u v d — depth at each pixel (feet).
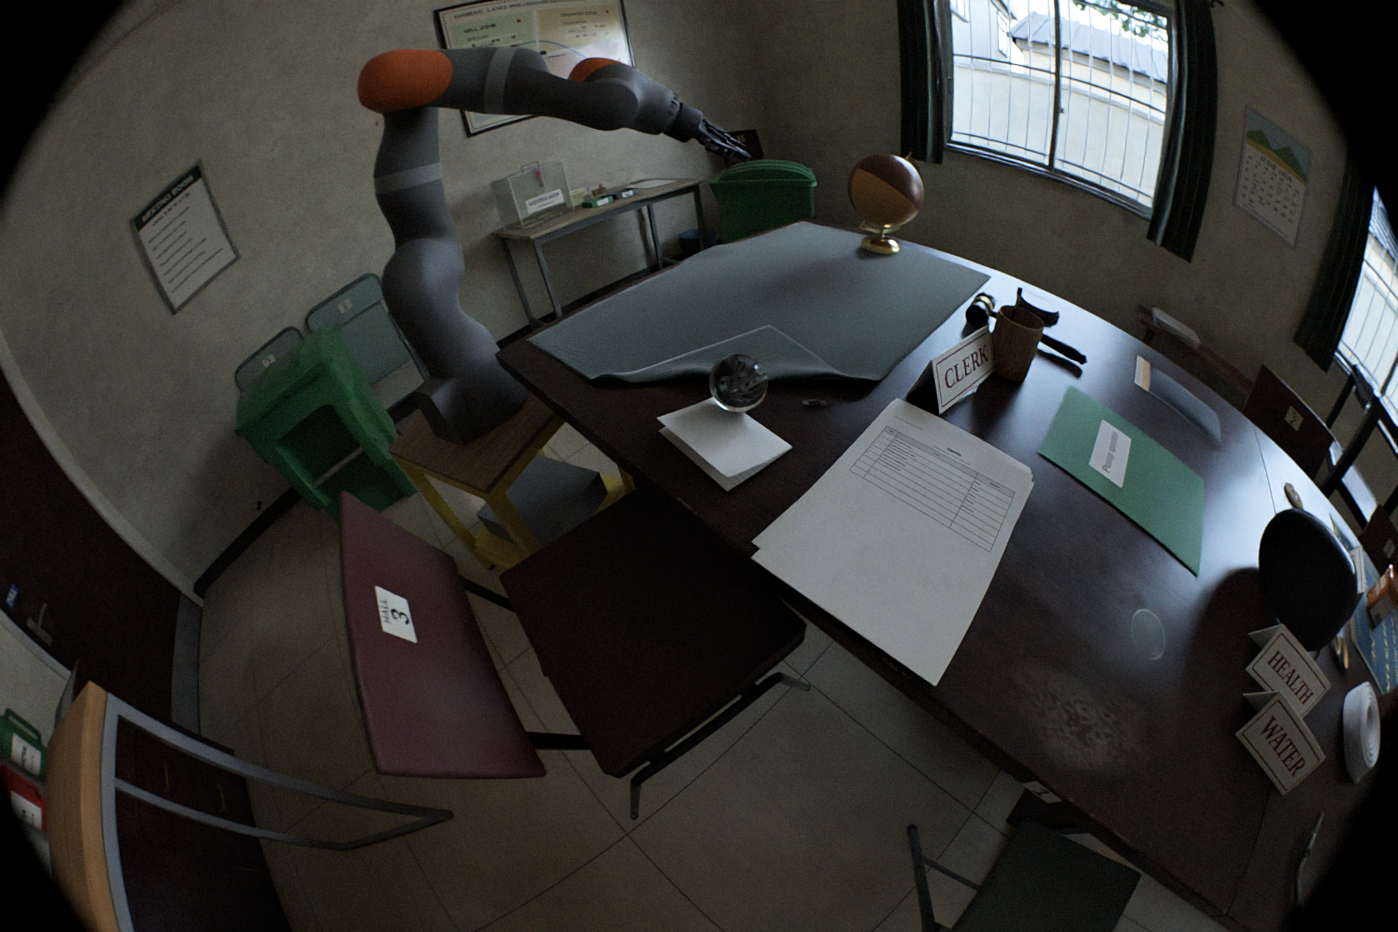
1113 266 4.768
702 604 2.262
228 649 3.982
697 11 5.564
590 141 6.508
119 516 2.890
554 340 2.665
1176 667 0.768
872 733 2.937
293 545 5.304
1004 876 1.142
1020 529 1.299
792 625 2.108
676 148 7.724
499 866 2.454
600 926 2.114
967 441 1.560
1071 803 0.671
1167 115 1.984
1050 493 1.369
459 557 4.712
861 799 2.598
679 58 6.243
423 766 0.926
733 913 2.136
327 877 2.081
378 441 4.798
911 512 1.370
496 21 3.817
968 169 5.998
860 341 2.195
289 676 3.710
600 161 6.911
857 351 2.131
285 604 4.499
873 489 1.457
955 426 1.633
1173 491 1.203
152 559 3.538
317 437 4.254
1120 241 4.349
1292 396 1.081
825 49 6.001
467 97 1.480
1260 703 0.428
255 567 5.100
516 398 3.067
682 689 1.965
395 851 2.443
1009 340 1.719
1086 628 0.996
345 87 3.108
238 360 4.220
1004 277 2.749
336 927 1.689
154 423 3.238
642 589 2.370
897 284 2.674
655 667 2.058
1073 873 0.976
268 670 3.760
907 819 2.401
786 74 7.132
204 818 1.064
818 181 8.906
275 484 5.608
